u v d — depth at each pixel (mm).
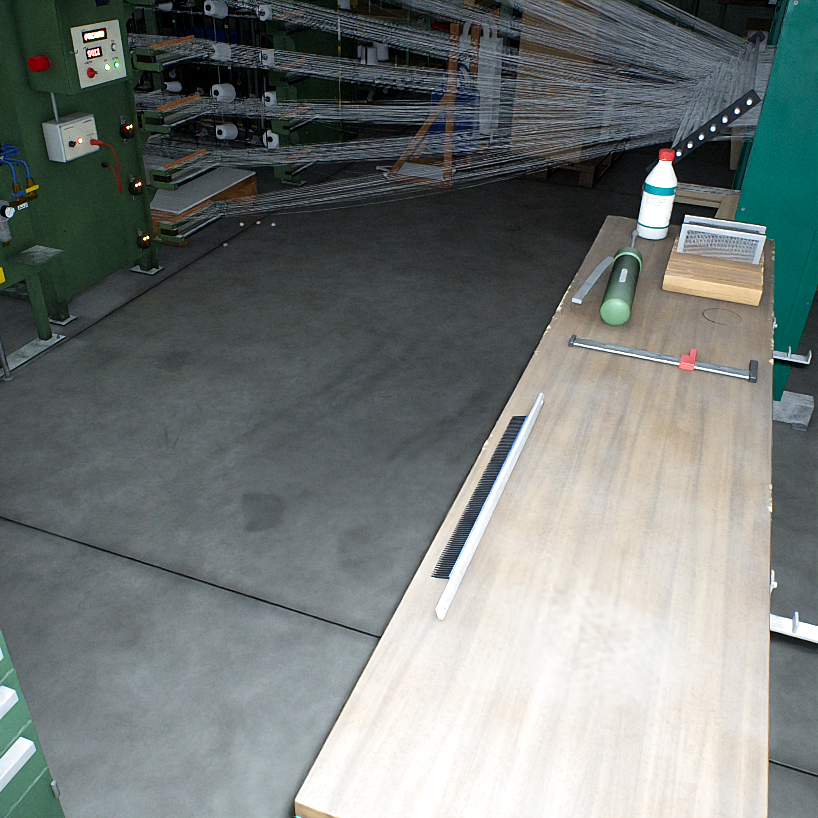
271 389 3264
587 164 5580
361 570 2423
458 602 939
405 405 3197
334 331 3702
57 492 2680
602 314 1542
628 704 829
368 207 5126
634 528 1059
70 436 2947
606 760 775
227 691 2048
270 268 4274
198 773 1858
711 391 1358
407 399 3235
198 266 4265
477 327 3783
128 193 3897
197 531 2543
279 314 3827
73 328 3642
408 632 899
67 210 3548
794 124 2659
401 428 3061
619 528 1058
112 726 1953
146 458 2852
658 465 1177
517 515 1073
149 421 3045
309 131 5463
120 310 3807
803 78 2586
